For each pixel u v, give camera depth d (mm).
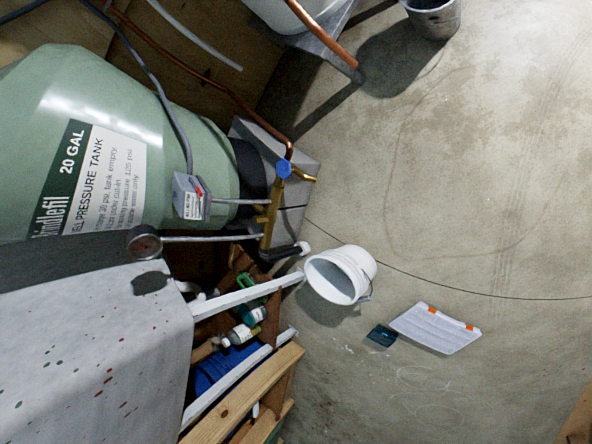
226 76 626
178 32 387
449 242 532
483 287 430
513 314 344
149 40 231
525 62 842
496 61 855
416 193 626
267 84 865
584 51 841
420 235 548
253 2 479
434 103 788
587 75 788
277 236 408
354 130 748
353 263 406
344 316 313
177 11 374
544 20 934
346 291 350
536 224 540
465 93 799
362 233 547
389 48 921
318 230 538
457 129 734
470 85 814
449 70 851
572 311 301
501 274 454
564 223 526
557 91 770
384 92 821
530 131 707
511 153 675
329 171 666
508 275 449
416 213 590
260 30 658
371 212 591
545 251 482
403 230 558
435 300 404
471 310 373
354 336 243
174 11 360
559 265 442
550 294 376
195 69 472
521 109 750
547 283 407
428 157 689
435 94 805
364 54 915
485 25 943
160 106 190
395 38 944
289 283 312
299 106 804
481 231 547
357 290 315
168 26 339
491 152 683
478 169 657
